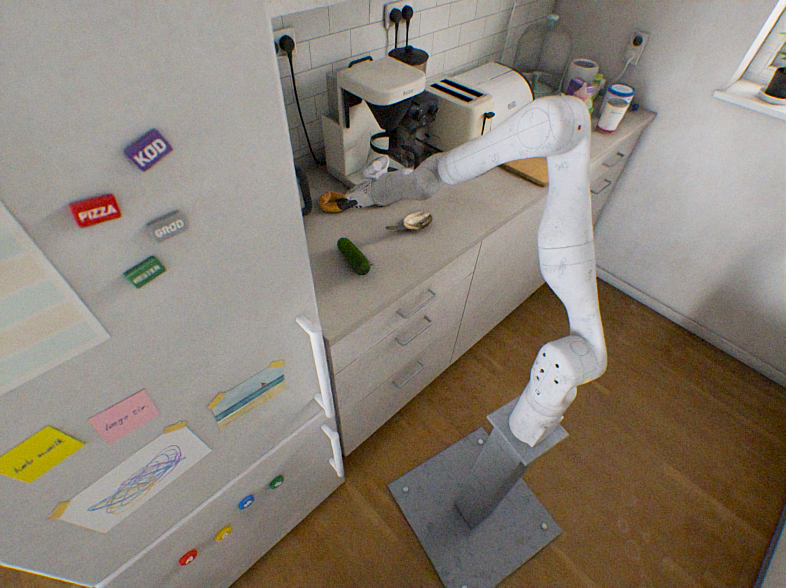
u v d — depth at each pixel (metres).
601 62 1.840
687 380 1.973
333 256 1.139
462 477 1.634
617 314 2.224
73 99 0.361
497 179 1.411
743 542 1.531
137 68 0.380
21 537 0.607
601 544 1.510
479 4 1.535
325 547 1.473
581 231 0.691
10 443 0.508
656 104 1.770
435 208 1.295
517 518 1.545
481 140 0.757
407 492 1.591
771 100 1.521
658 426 1.816
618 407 1.869
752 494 1.643
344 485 1.611
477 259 1.364
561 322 2.175
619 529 1.545
